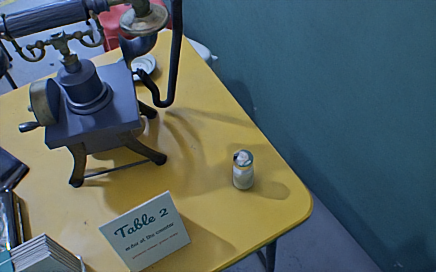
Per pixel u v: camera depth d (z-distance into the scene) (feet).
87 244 1.778
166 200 1.504
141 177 2.008
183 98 2.376
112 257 1.730
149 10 1.466
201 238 1.765
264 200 1.873
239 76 4.743
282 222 1.791
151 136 2.189
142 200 1.916
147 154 1.968
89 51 6.484
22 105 2.432
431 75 2.091
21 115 2.372
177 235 1.673
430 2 1.860
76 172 1.918
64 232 1.825
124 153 2.120
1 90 5.997
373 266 3.824
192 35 5.653
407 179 2.740
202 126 2.214
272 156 2.043
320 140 3.659
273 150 2.068
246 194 1.901
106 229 1.422
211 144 2.122
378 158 2.951
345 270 3.823
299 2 2.898
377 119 2.735
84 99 1.664
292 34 3.204
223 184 1.947
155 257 1.681
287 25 3.206
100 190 1.971
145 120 2.274
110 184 1.991
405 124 2.489
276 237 1.772
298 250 3.998
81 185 1.998
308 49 3.098
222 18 4.357
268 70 3.935
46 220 1.872
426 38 1.998
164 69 2.570
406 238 3.102
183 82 2.473
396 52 2.257
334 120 3.263
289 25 3.179
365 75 2.623
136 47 1.580
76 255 1.731
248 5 3.651
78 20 1.379
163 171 2.024
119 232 1.468
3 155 2.116
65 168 2.078
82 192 1.970
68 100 1.706
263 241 1.739
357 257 3.901
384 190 3.083
